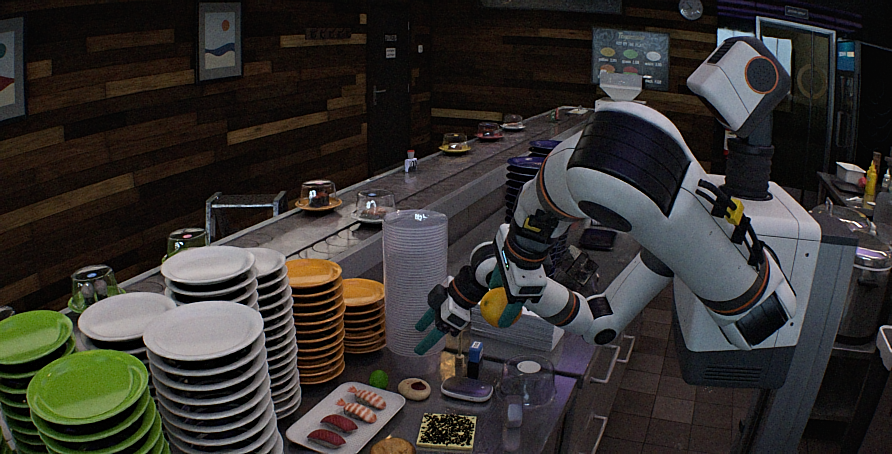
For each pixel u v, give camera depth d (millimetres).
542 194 589
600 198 443
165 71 3562
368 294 1350
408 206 1959
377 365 1312
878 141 4204
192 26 3697
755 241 505
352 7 5431
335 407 1141
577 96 6434
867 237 1992
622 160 431
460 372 1286
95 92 3068
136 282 1313
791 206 756
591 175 442
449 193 2105
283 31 4605
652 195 430
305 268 1232
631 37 5957
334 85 5385
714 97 716
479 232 2220
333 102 5415
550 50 6420
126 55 3231
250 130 4463
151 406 550
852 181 3084
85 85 2980
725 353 759
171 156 3758
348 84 5589
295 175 5066
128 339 649
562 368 1293
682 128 6005
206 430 611
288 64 4738
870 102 4152
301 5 4745
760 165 771
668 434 2360
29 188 2718
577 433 1448
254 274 859
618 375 2316
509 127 3497
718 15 5457
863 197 2769
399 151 6647
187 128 3847
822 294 763
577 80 6385
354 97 5718
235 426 625
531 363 1204
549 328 1351
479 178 2329
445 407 1156
